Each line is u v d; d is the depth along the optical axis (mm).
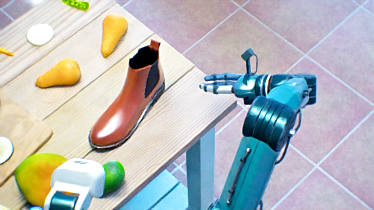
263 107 1489
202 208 2378
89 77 1998
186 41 3142
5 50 2035
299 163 2828
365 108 2954
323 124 2917
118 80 1991
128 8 3241
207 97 1960
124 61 2024
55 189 1081
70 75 1939
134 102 1868
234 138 2890
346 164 2823
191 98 1959
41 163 1733
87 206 1092
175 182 2532
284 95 1531
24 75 2004
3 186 1829
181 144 1886
